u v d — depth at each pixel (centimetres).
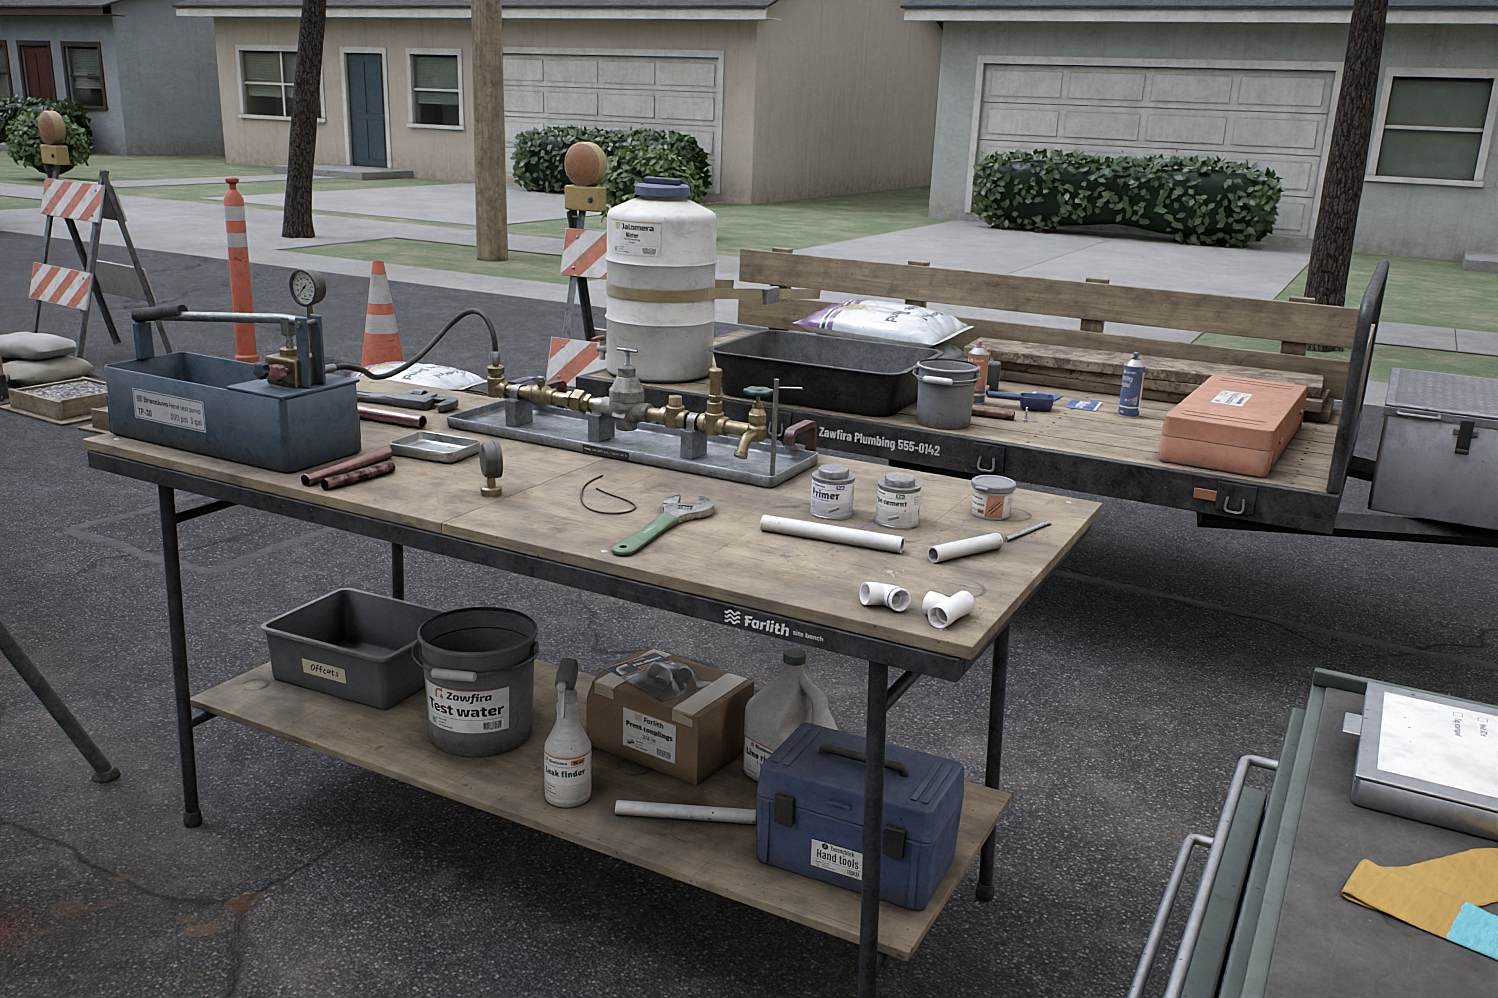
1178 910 255.2
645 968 232.0
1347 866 113.3
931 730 325.4
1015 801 293.3
